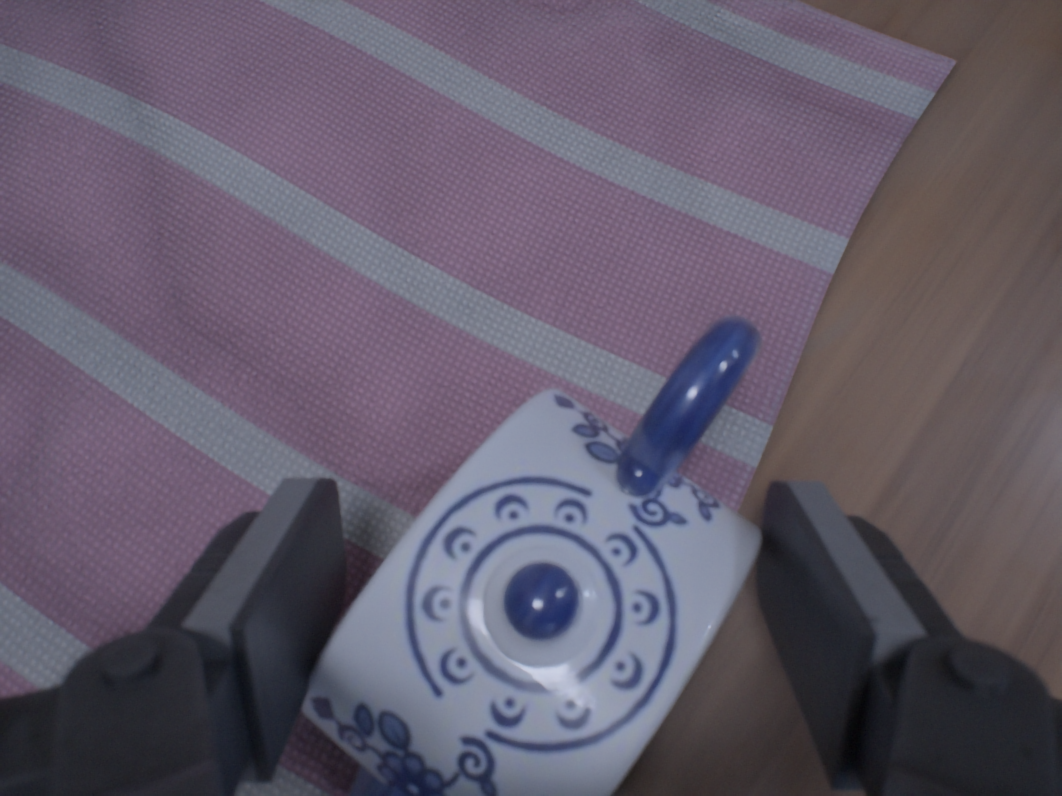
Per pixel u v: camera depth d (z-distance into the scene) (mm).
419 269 154
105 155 163
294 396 145
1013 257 157
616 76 171
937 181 163
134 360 147
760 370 146
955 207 161
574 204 159
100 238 156
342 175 162
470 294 152
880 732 79
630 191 160
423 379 146
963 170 164
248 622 82
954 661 72
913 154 165
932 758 64
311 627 104
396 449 141
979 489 140
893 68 171
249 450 141
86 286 152
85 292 152
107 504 137
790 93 169
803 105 168
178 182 161
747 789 123
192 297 152
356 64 172
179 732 67
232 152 164
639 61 172
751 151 164
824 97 169
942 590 134
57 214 158
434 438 142
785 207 159
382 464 140
